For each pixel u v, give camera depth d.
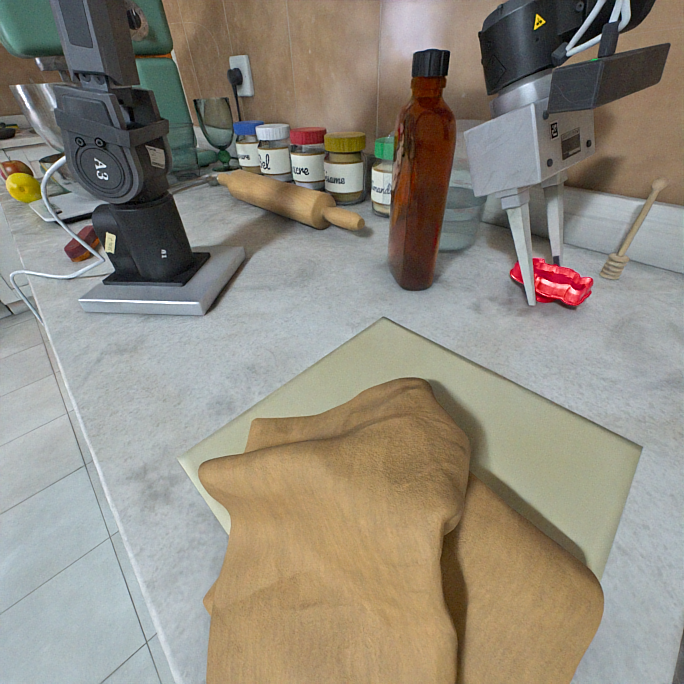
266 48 0.733
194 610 0.158
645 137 0.371
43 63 0.693
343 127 0.678
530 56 0.251
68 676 0.759
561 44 0.252
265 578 0.146
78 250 0.462
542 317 0.331
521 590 0.139
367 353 0.298
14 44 0.638
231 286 0.400
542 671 0.131
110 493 0.205
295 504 0.148
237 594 0.145
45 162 0.621
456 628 0.143
